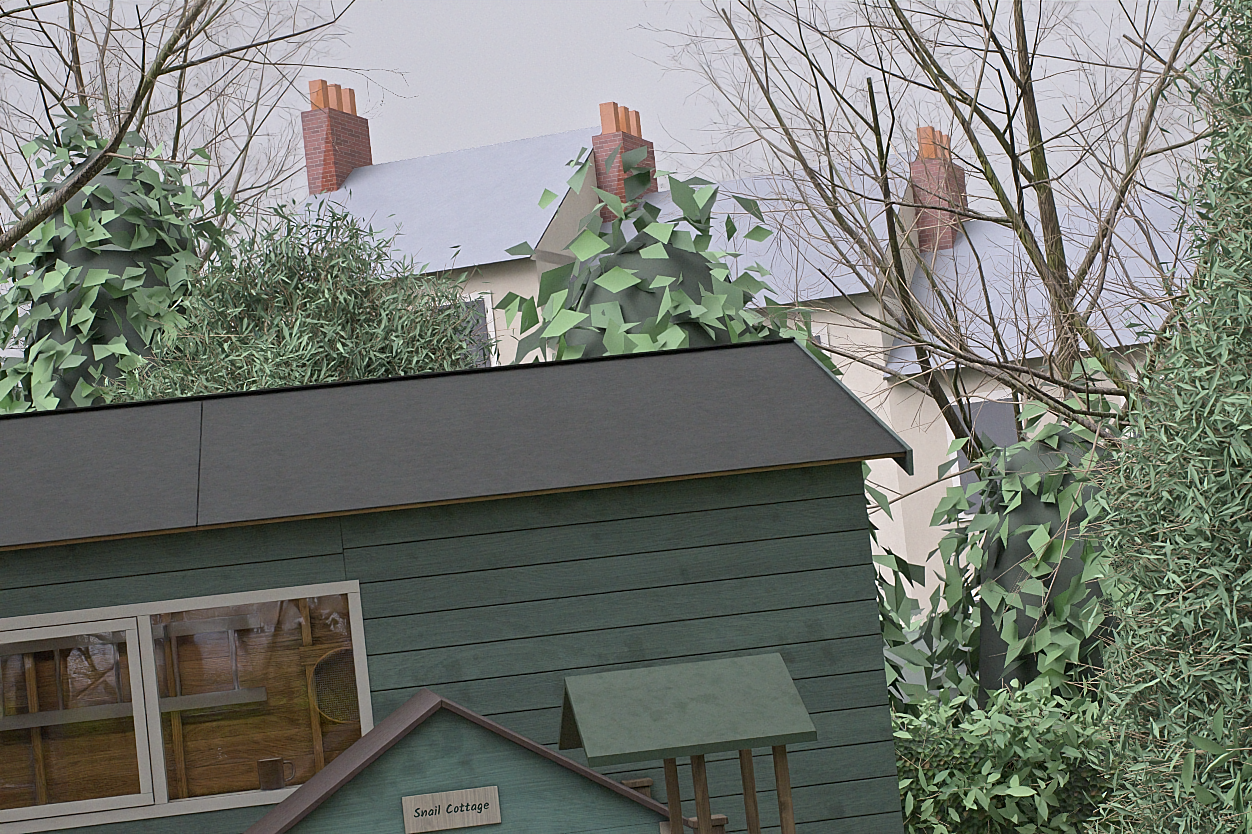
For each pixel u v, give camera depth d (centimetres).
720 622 838.4
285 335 1392.8
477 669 827.6
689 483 840.6
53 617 811.8
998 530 2538.3
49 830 807.5
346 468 861.3
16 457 906.4
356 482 843.0
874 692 842.9
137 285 3050.6
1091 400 2538.8
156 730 813.1
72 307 3068.3
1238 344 1071.6
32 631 810.0
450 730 694.0
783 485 844.4
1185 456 1018.7
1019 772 1974.4
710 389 936.5
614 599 834.5
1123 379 1966.5
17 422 958.5
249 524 809.4
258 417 940.8
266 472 863.2
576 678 463.1
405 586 826.8
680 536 838.7
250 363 1449.1
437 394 957.5
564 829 695.7
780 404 907.5
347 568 824.7
